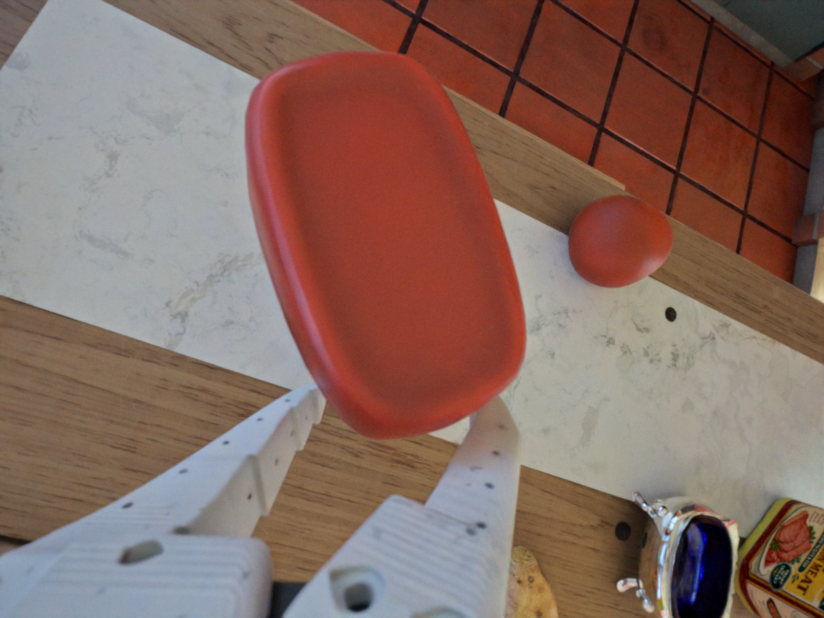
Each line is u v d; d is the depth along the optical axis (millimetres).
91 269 194
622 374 281
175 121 213
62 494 183
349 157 69
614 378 278
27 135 193
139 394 196
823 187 1502
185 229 209
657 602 235
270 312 216
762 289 334
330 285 66
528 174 277
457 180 75
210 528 64
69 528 57
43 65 198
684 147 1391
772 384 323
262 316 215
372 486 224
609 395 275
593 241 240
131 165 204
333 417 221
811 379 338
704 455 294
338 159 69
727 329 315
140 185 205
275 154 64
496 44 1200
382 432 67
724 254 325
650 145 1340
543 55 1248
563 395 265
